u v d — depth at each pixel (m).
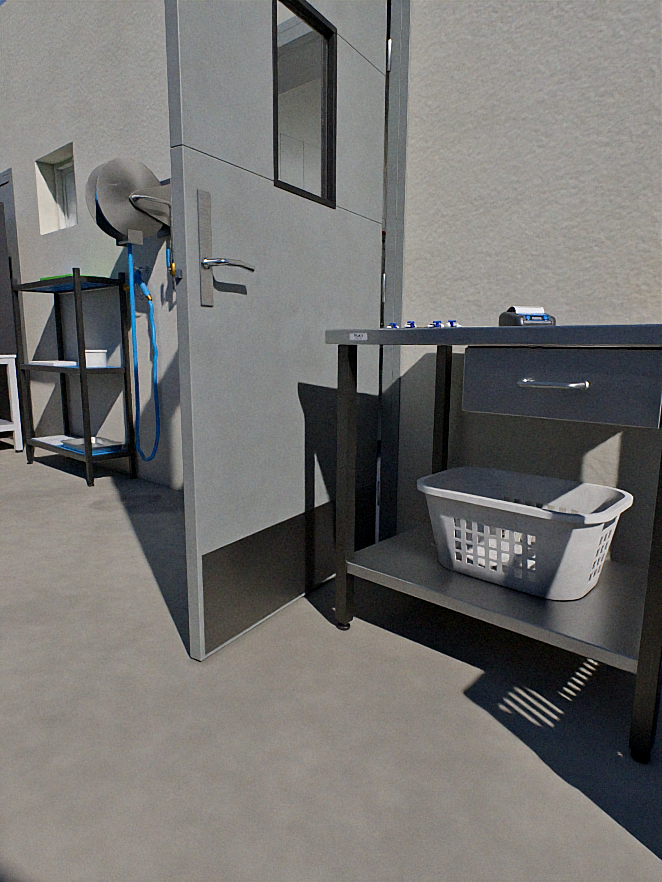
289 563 1.813
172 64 1.265
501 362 1.255
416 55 1.952
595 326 1.090
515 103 1.751
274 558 1.741
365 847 0.964
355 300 2.001
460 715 1.310
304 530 1.868
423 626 1.724
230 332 1.477
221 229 1.413
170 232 2.945
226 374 1.480
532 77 1.708
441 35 1.883
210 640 1.529
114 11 3.125
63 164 4.007
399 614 1.800
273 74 1.515
